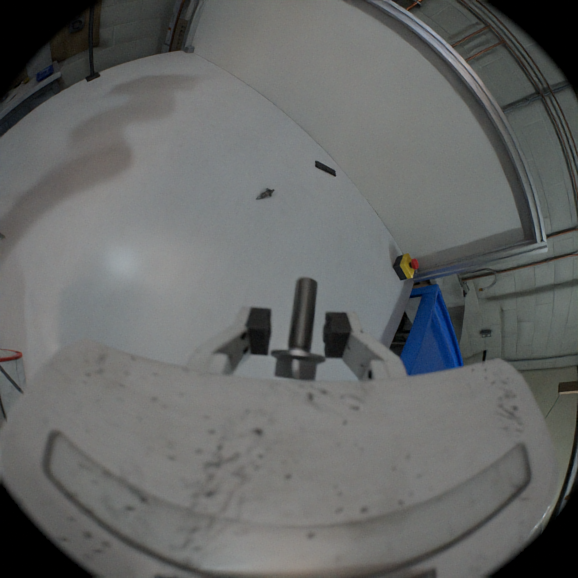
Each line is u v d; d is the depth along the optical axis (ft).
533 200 0.696
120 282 0.900
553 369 2.288
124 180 0.938
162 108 1.086
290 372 0.258
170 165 1.123
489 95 0.427
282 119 1.758
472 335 5.004
